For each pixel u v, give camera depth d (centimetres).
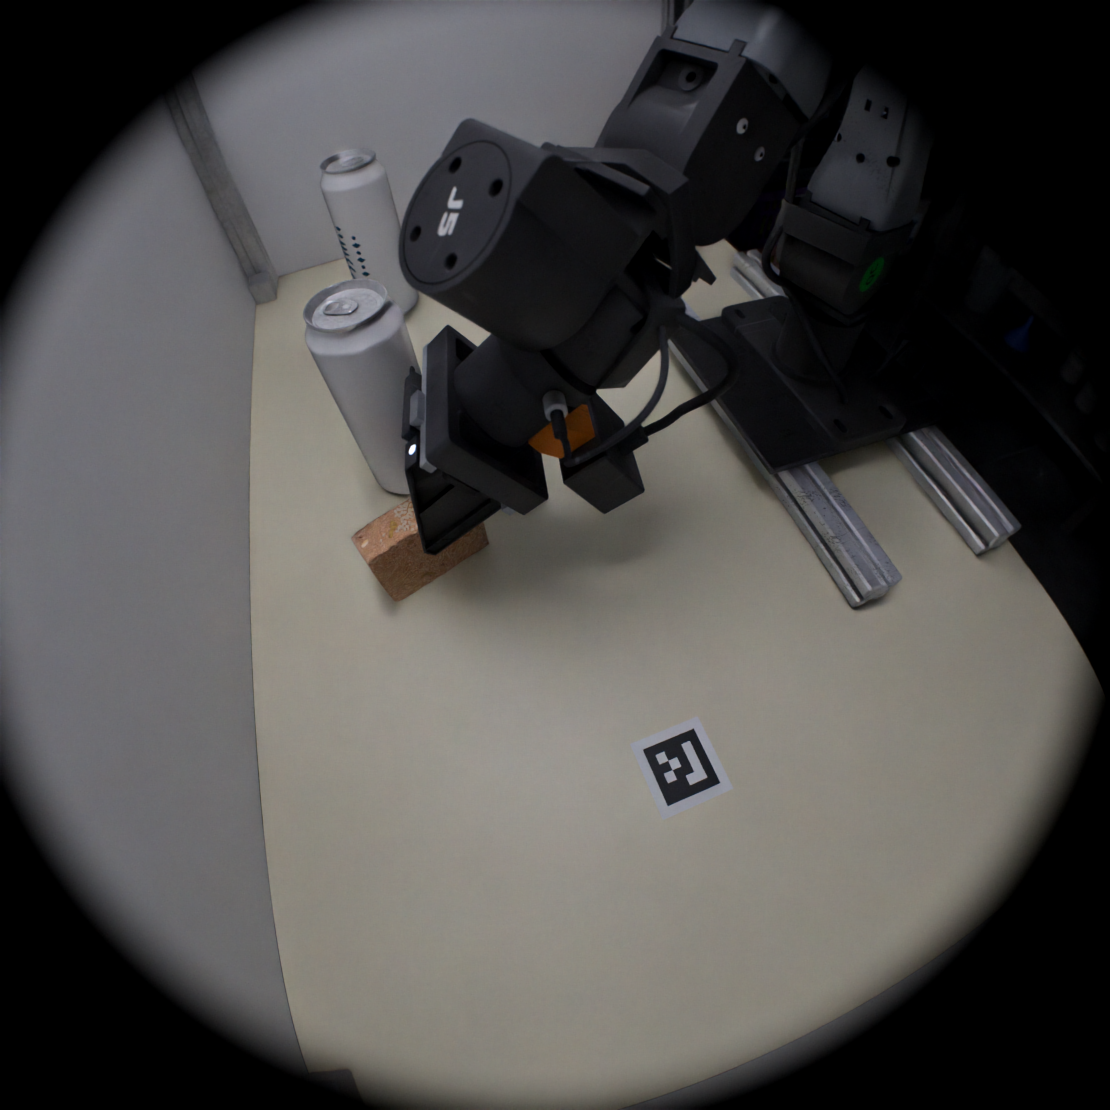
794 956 25.3
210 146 47.7
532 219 16.3
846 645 34.6
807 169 129.0
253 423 50.1
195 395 39.3
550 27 50.3
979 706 31.5
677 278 20.9
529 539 40.8
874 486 41.4
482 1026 24.6
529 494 27.9
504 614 37.5
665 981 25.3
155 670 25.6
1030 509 137.9
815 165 130.2
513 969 26.2
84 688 20.1
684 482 42.8
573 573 38.9
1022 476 144.3
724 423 46.0
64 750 17.8
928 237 191.9
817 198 30.5
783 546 39.0
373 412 35.0
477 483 26.7
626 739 32.4
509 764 32.1
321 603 38.9
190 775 25.5
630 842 29.3
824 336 38.0
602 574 38.7
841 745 31.2
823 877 27.4
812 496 37.6
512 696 34.3
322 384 52.4
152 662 25.5
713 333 22.7
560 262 17.9
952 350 175.9
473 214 16.6
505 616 37.4
